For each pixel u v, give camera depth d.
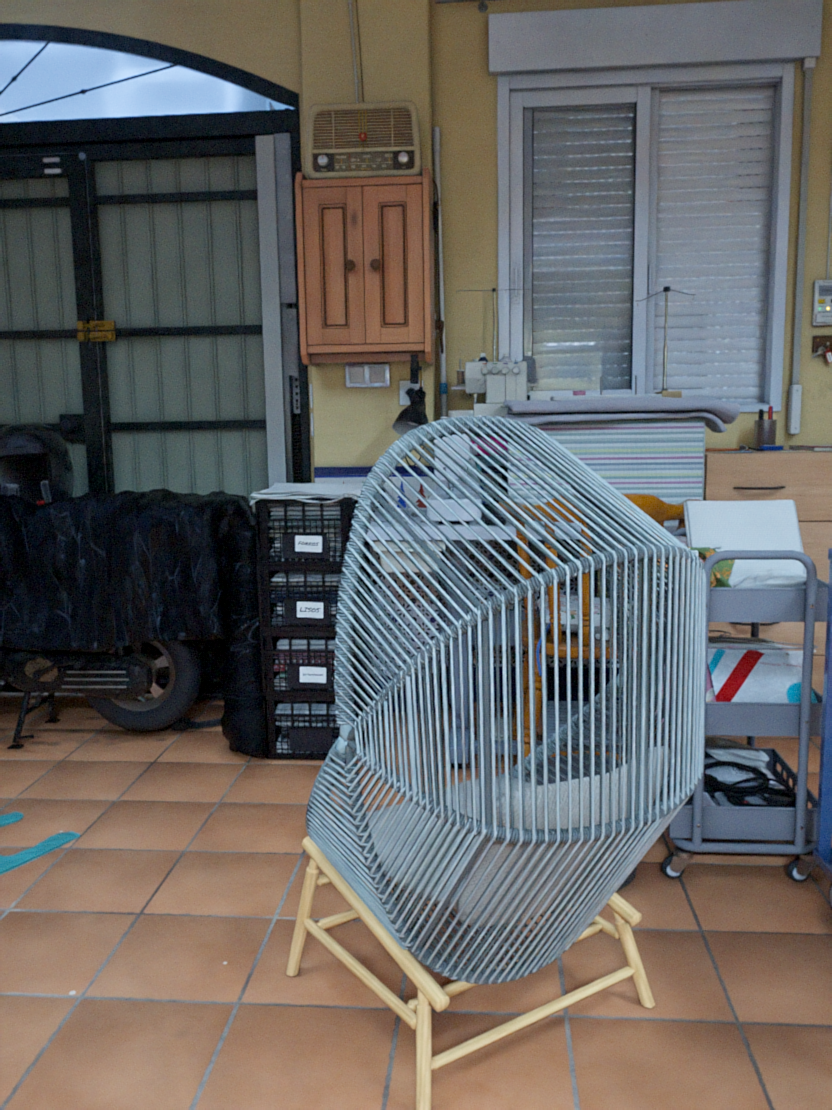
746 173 3.329
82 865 2.327
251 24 3.316
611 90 3.247
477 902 1.428
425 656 1.296
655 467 2.840
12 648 3.188
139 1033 1.685
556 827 1.379
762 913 2.053
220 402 3.585
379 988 1.587
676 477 2.840
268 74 3.336
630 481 2.854
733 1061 1.588
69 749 3.150
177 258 3.519
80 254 3.502
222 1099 1.519
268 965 1.889
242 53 3.333
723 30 3.149
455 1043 1.645
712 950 1.915
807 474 2.994
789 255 3.277
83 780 2.877
